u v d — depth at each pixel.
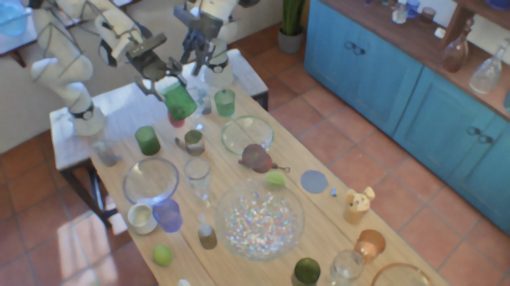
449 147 1.844
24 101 2.096
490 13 1.428
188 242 1.052
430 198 2.012
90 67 1.284
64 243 1.801
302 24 3.045
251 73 1.773
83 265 1.726
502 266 1.720
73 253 1.766
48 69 1.226
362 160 2.193
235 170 1.229
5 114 2.058
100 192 2.022
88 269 1.713
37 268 1.701
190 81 1.732
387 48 1.871
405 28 1.886
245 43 3.003
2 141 2.155
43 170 2.117
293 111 2.469
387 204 1.986
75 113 1.397
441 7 1.875
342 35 2.115
